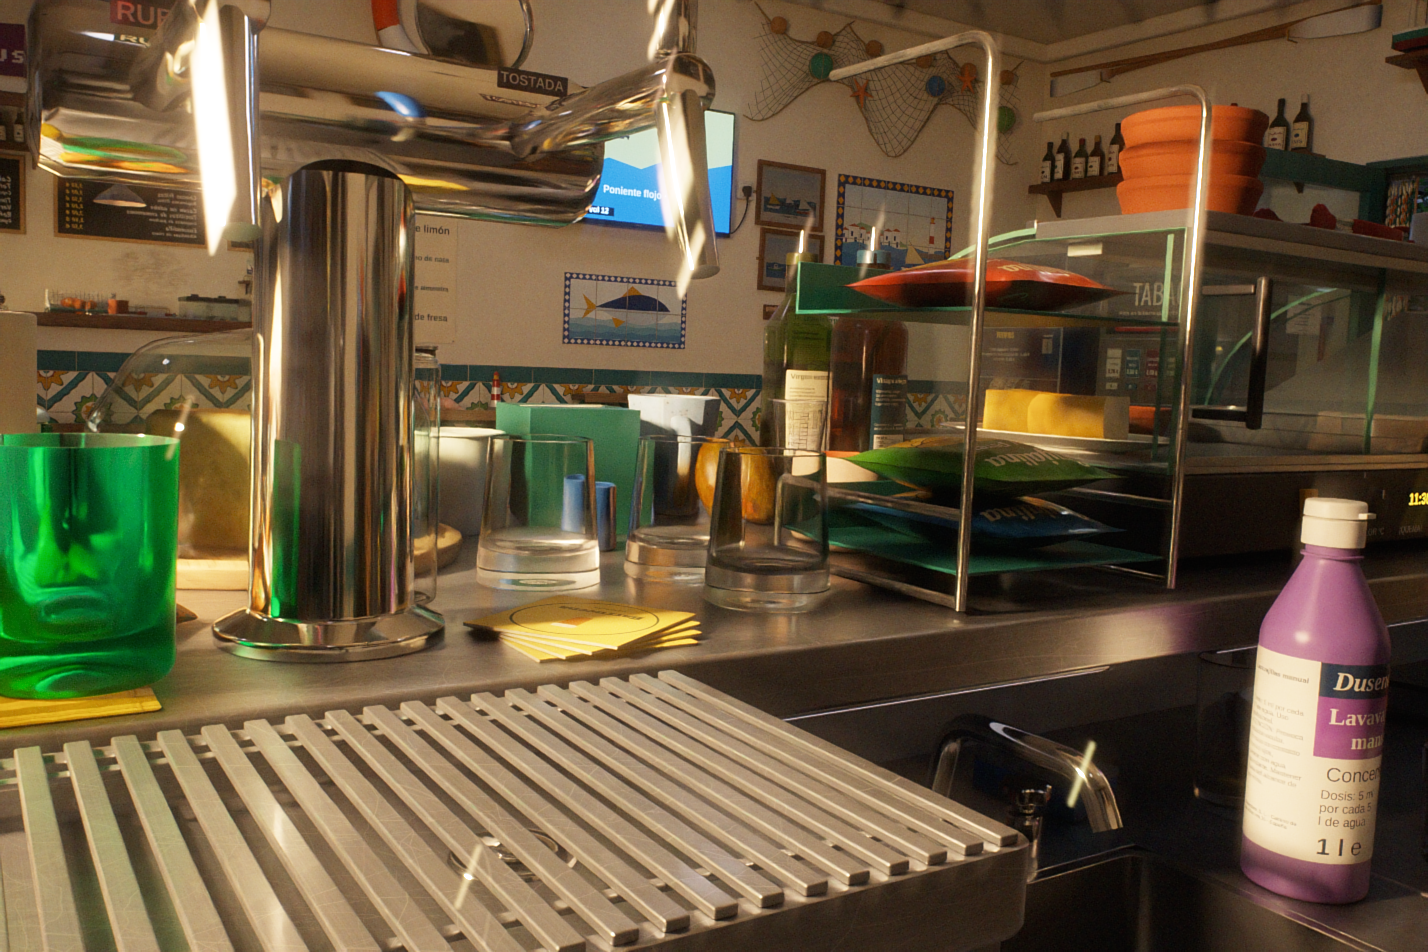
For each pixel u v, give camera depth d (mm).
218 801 411
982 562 816
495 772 450
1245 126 995
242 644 594
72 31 522
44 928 318
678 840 395
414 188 620
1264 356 937
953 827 415
